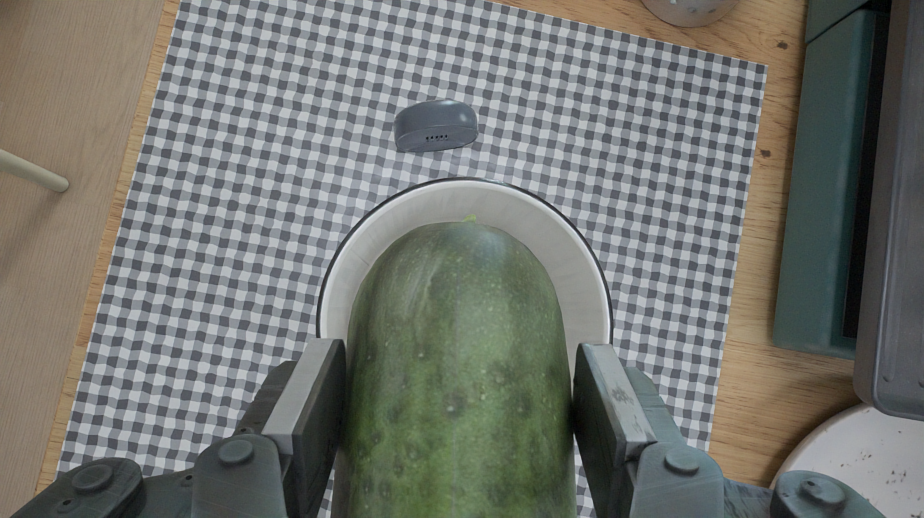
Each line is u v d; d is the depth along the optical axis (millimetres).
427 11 509
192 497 84
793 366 504
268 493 85
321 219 487
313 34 501
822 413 502
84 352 468
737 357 502
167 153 484
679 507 84
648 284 501
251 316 478
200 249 479
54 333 1155
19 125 1184
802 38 530
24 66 1194
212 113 490
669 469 91
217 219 482
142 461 463
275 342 477
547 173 503
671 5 498
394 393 120
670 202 508
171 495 91
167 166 484
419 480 112
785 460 474
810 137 484
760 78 523
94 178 1184
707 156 514
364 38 503
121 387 467
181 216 480
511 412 118
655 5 510
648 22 522
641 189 507
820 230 451
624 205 505
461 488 110
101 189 1183
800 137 498
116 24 1213
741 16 528
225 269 479
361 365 130
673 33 522
